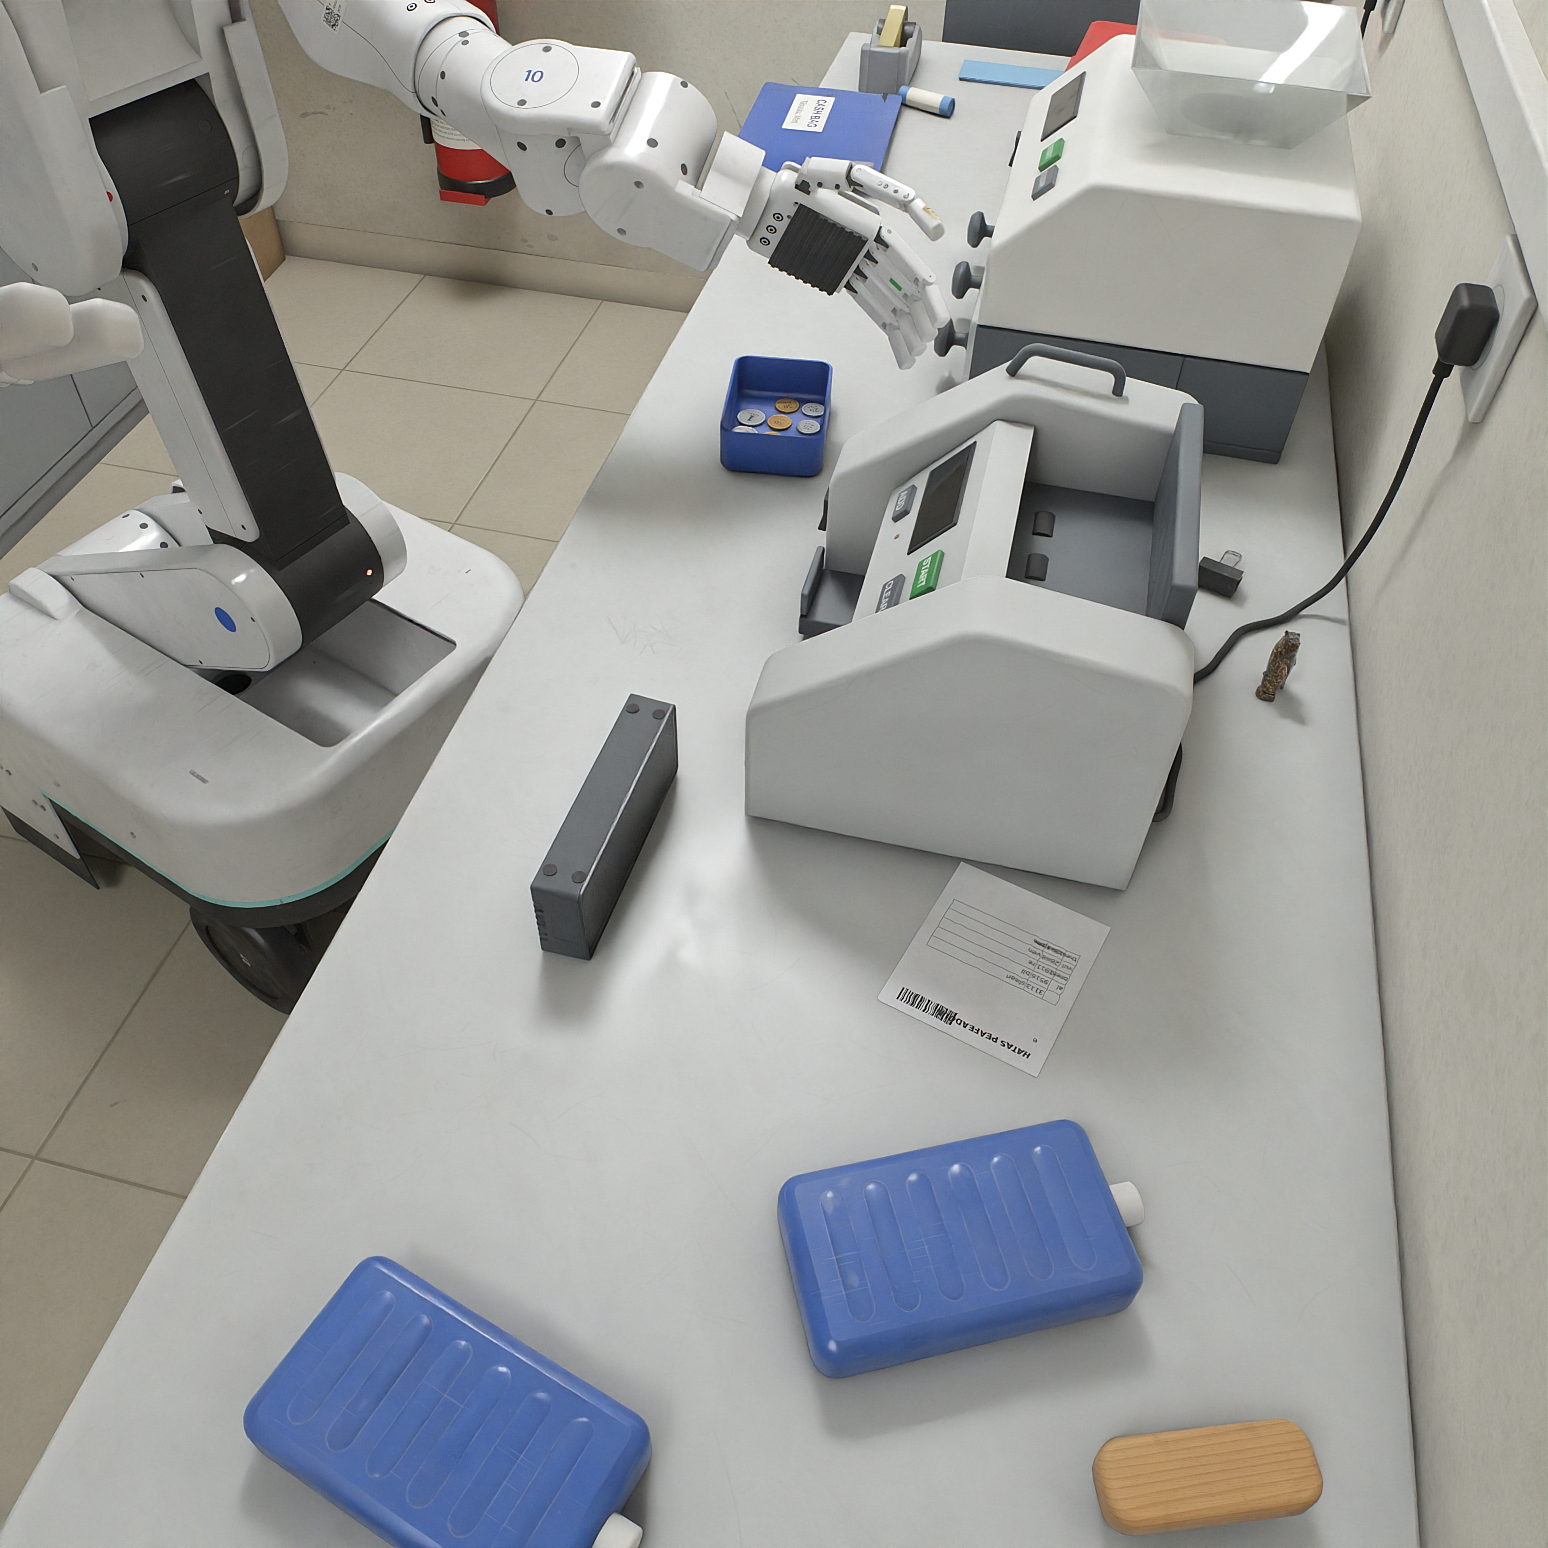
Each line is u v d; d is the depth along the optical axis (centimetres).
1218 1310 64.0
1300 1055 73.6
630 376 259.1
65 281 107.8
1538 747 64.0
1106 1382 61.6
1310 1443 56.9
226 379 119.9
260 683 168.0
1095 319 106.6
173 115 107.3
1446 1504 58.0
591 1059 72.3
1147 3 171.7
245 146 112.6
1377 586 97.0
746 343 123.0
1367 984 76.9
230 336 118.8
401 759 145.6
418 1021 73.6
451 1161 68.1
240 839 134.9
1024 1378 61.6
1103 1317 63.6
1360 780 87.8
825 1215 63.1
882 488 91.6
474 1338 58.9
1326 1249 66.2
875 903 79.9
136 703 142.6
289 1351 58.6
